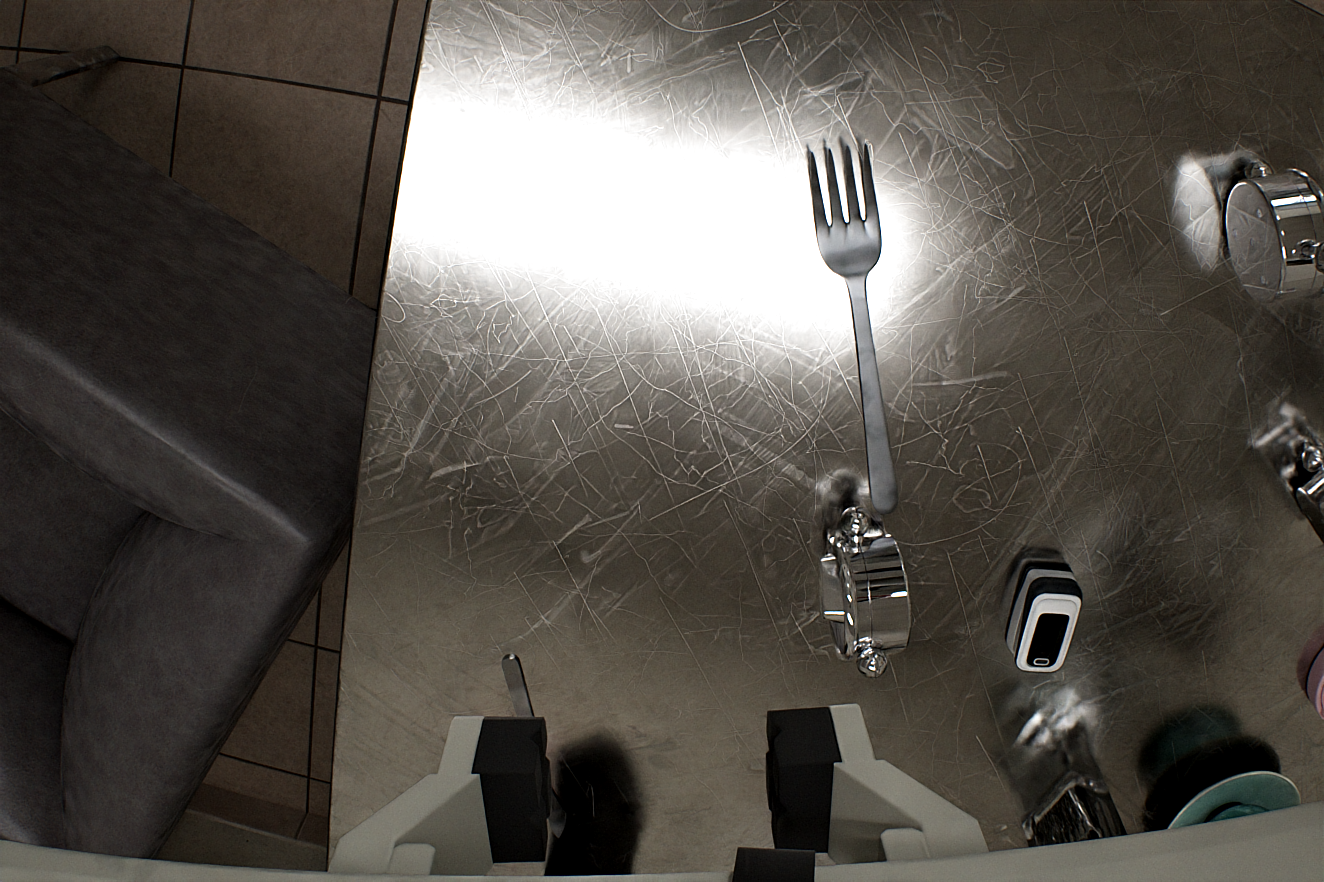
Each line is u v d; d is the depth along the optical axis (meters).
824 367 0.583
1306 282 0.485
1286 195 0.478
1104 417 0.588
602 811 0.714
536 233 0.558
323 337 1.069
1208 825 0.123
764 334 0.576
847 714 0.166
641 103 0.529
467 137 0.538
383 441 0.609
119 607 0.963
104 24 1.347
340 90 1.392
